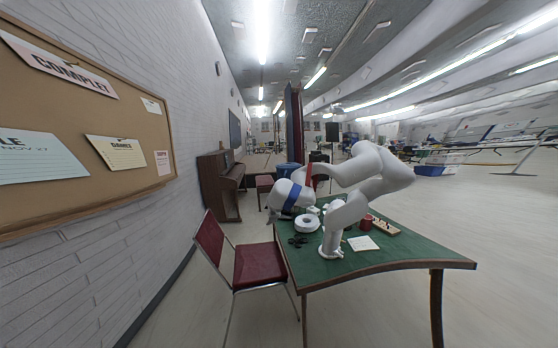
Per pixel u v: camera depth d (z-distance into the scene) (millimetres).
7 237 543
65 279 670
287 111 4093
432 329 759
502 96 11447
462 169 4542
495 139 6923
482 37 4456
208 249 672
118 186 759
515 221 1969
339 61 3893
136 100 906
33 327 648
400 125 16100
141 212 868
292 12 2432
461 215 1989
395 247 613
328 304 909
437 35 2806
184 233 1321
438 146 5956
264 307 905
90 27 848
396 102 7631
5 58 626
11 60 632
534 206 2366
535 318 1066
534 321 1052
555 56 7158
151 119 985
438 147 5979
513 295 1154
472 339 909
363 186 492
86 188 676
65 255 659
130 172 812
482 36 4415
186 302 986
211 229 827
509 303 1104
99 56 829
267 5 2387
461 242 1517
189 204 1557
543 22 4706
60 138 648
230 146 4537
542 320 1066
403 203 2278
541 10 4241
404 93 7065
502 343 930
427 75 5614
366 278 1066
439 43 2982
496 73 5471
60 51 721
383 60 3558
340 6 2546
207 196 2001
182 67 1468
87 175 673
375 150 403
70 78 704
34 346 661
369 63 3941
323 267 545
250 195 3377
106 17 932
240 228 2037
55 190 626
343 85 5335
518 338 965
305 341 560
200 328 865
